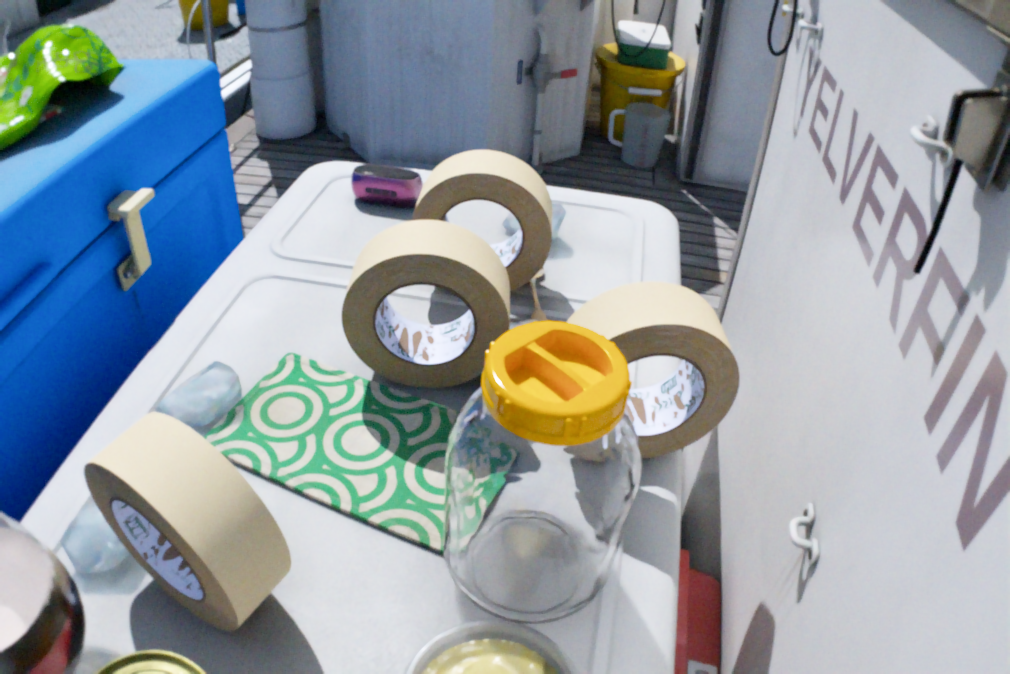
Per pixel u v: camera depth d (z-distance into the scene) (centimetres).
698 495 91.7
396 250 52.9
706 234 166.6
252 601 38.0
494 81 167.1
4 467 54.7
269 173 181.3
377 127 179.3
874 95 44.7
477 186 63.5
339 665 40.9
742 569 62.8
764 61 163.4
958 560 26.6
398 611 44.2
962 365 29.4
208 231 85.6
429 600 45.0
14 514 56.3
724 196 182.9
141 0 352.6
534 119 180.7
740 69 166.1
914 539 31.2
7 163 57.2
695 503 92.7
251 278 71.2
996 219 27.5
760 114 172.0
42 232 55.3
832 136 54.1
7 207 51.3
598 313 49.6
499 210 84.3
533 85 174.3
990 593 23.6
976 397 27.6
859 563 37.3
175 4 339.3
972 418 27.7
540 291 71.5
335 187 87.4
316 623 43.0
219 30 293.2
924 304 34.4
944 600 27.0
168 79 73.6
